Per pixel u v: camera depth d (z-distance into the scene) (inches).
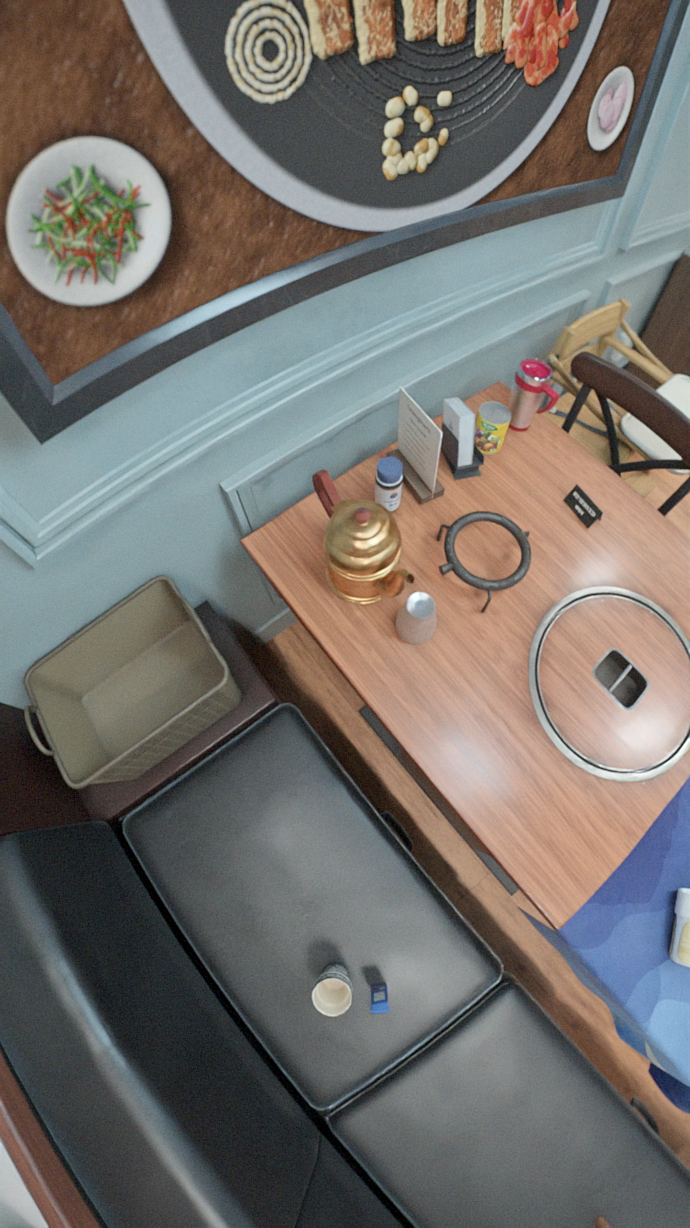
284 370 31.81
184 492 34.62
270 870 36.74
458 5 14.46
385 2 13.20
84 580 33.91
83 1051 19.54
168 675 42.81
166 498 33.79
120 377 20.76
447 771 30.09
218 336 22.67
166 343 21.03
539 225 34.95
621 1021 26.07
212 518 39.15
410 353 39.04
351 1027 30.54
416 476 39.64
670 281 59.24
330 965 32.59
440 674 33.08
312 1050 29.77
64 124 11.45
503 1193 22.93
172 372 26.10
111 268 16.91
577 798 28.63
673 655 32.58
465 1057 28.88
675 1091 21.69
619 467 44.93
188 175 15.68
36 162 11.88
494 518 35.33
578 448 41.86
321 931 34.34
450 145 21.27
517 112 21.32
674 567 35.89
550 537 37.61
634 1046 24.34
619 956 23.64
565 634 33.91
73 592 33.96
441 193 23.89
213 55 12.22
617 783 28.81
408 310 34.58
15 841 26.30
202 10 10.71
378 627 34.85
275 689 62.46
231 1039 27.72
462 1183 23.66
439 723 31.55
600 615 34.41
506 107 20.68
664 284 62.29
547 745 30.39
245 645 62.77
